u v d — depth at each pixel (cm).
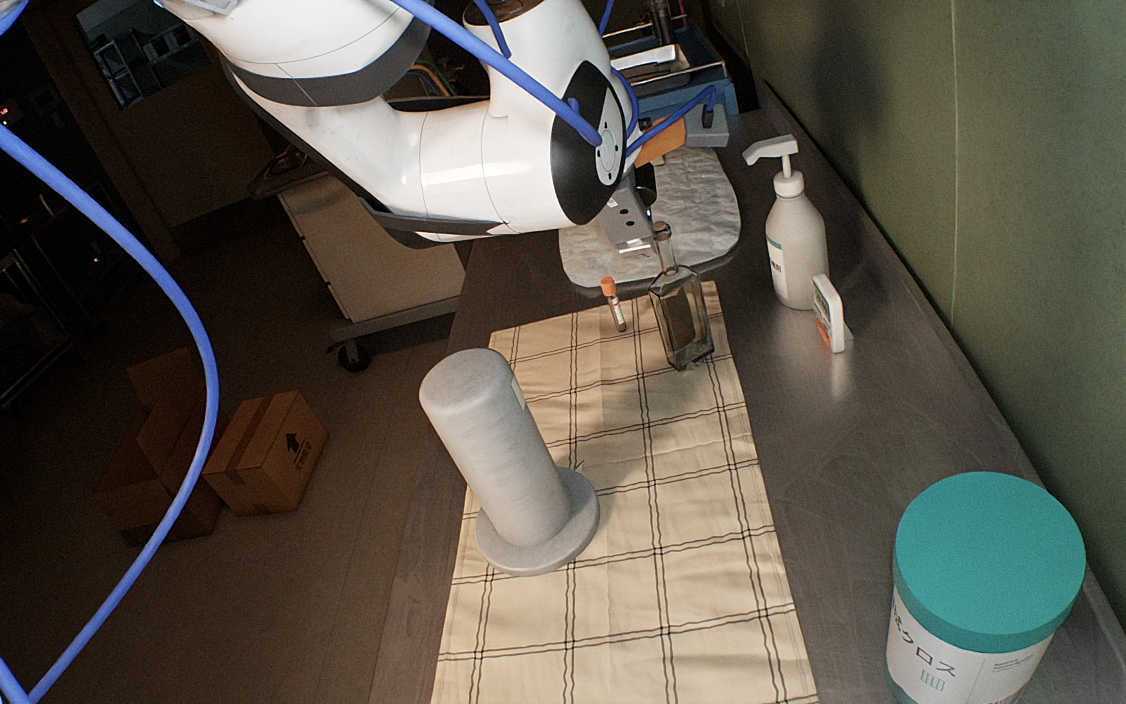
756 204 102.7
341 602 172.9
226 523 212.0
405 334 272.2
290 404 216.3
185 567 200.2
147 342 356.8
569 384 82.3
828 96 87.6
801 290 78.1
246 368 292.5
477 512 70.3
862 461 60.6
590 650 54.1
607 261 99.5
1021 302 46.4
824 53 83.3
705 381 75.7
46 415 328.5
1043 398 45.5
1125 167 29.9
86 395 329.9
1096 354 36.9
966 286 56.9
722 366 76.7
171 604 188.3
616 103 46.1
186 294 394.9
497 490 58.1
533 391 83.3
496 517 61.1
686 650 51.6
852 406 66.2
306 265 363.7
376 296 238.9
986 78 43.0
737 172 112.8
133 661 173.0
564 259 104.5
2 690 14.0
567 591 59.5
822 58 85.0
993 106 43.2
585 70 43.2
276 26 22.5
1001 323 50.9
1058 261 39.6
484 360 56.0
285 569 188.1
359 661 156.3
